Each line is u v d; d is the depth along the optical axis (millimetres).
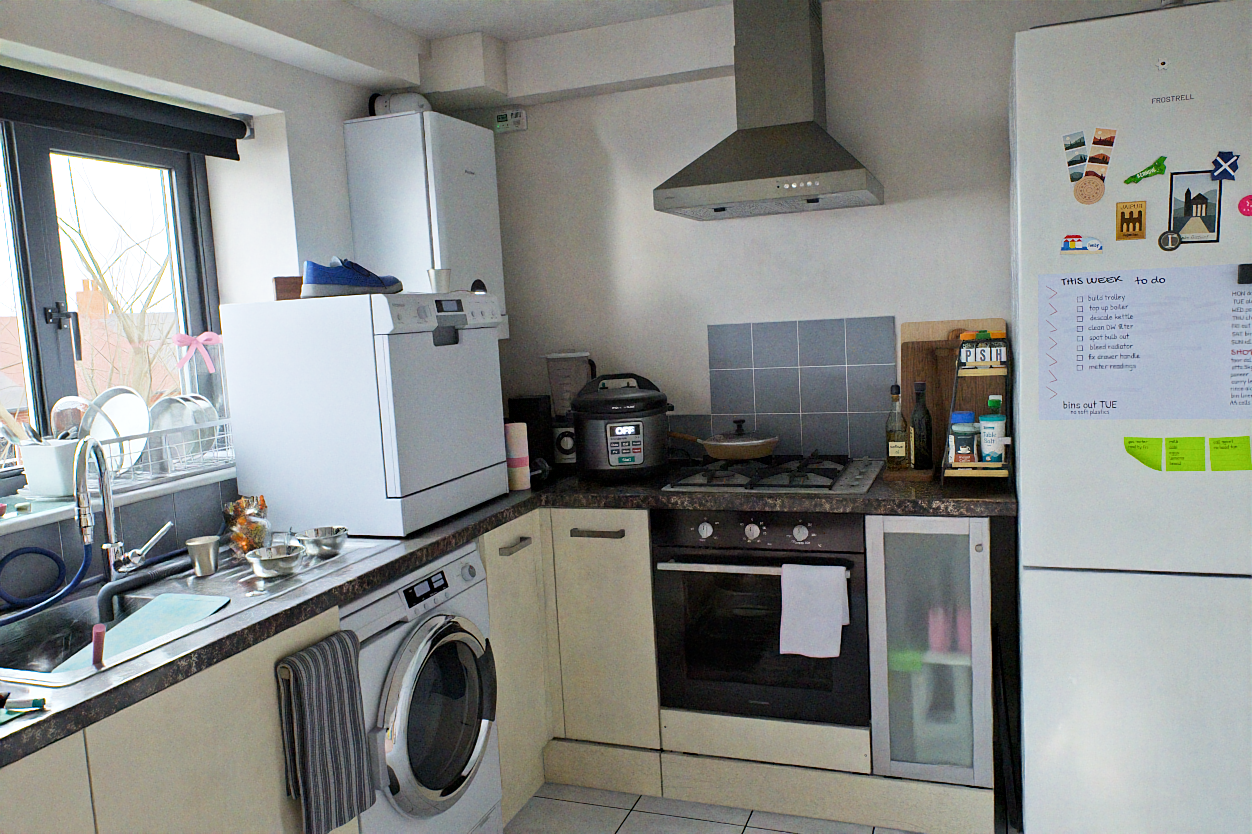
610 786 2857
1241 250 2002
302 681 1768
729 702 2702
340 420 2329
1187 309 2049
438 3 2763
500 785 2593
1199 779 2152
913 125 2909
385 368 2269
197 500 2379
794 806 2658
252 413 2422
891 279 2986
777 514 2588
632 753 2817
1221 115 1986
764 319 3142
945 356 2889
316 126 2838
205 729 1626
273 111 2697
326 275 2376
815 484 2674
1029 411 2185
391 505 2306
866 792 2580
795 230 3072
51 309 2346
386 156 2912
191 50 2393
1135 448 2116
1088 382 2134
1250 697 2096
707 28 2955
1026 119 2116
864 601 2532
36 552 1959
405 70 2981
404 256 2932
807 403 3117
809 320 3083
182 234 2761
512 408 3118
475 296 2641
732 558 2648
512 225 3422
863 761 2585
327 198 2881
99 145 2506
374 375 2279
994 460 2531
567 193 3333
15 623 1802
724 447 2906
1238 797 2128
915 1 2866
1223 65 1975
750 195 2631
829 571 2493
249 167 2774
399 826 2149
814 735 2626
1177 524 2106
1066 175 2101
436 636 2212
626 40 3050
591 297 3348
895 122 2926
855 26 2934
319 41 2596
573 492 2798
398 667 2110
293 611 1807
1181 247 2040
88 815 1413
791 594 2531
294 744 1814
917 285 2960
